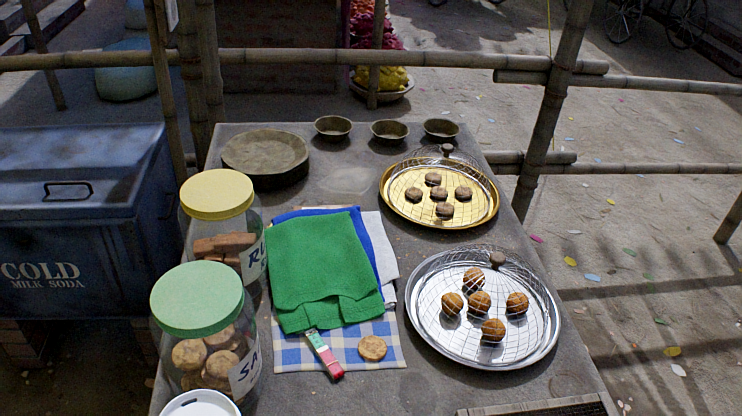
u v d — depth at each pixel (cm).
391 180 112.3
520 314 83.1
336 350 76.5
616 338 189.0
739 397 168.1
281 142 116.7
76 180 124.8
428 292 79.9
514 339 80.1
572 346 79.9
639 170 209.9
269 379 71.6
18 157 131.4
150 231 133.7
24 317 138.6
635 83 181.5
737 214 228.3
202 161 171.9
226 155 108.6
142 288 136.5
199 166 173.7
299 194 107.5
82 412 148.6
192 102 157.5
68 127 145.8
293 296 81.4
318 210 97.8
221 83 144.3
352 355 75.9
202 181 75.3
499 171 200.9
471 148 128.0
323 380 72.2
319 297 82.7
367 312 81.9
